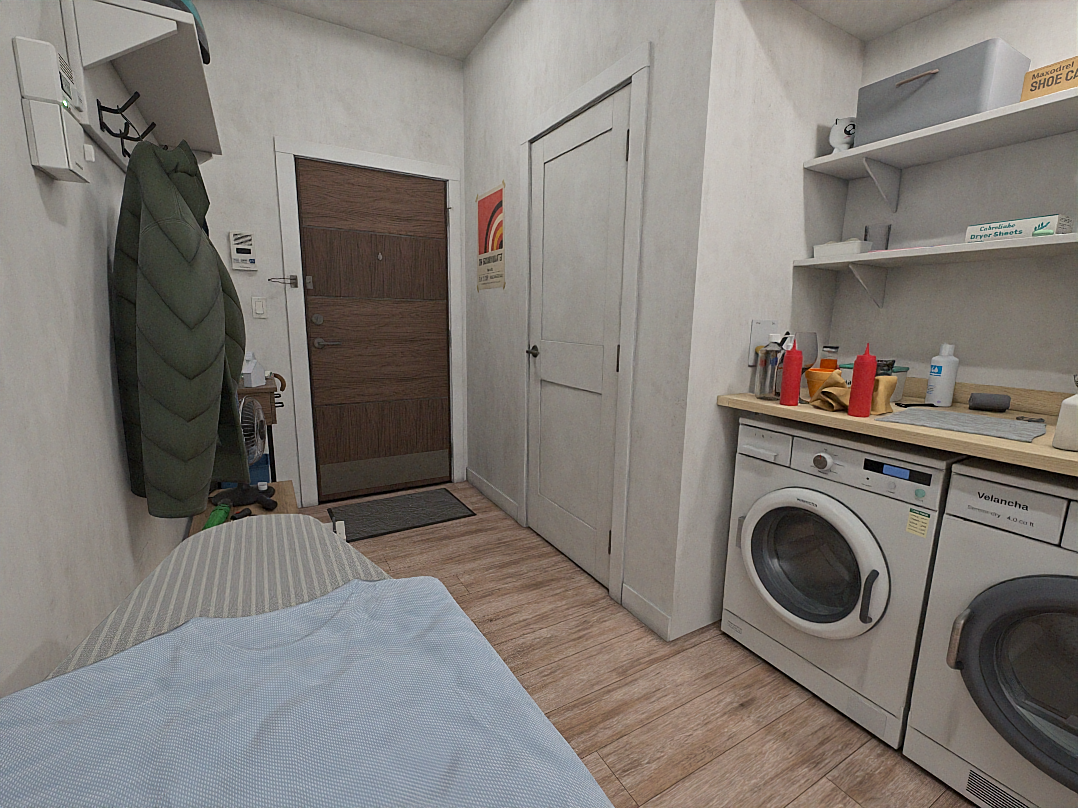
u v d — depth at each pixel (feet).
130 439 3.348
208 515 5.629
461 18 8.509
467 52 9.605
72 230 2.756
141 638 1.462
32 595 1.958
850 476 4.526
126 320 3.271
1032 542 3.481
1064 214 4.585
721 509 5.991
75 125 2.469
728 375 5.650
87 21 2.942
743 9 4.863
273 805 0.959
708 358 5.434
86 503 2.609
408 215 9.912
